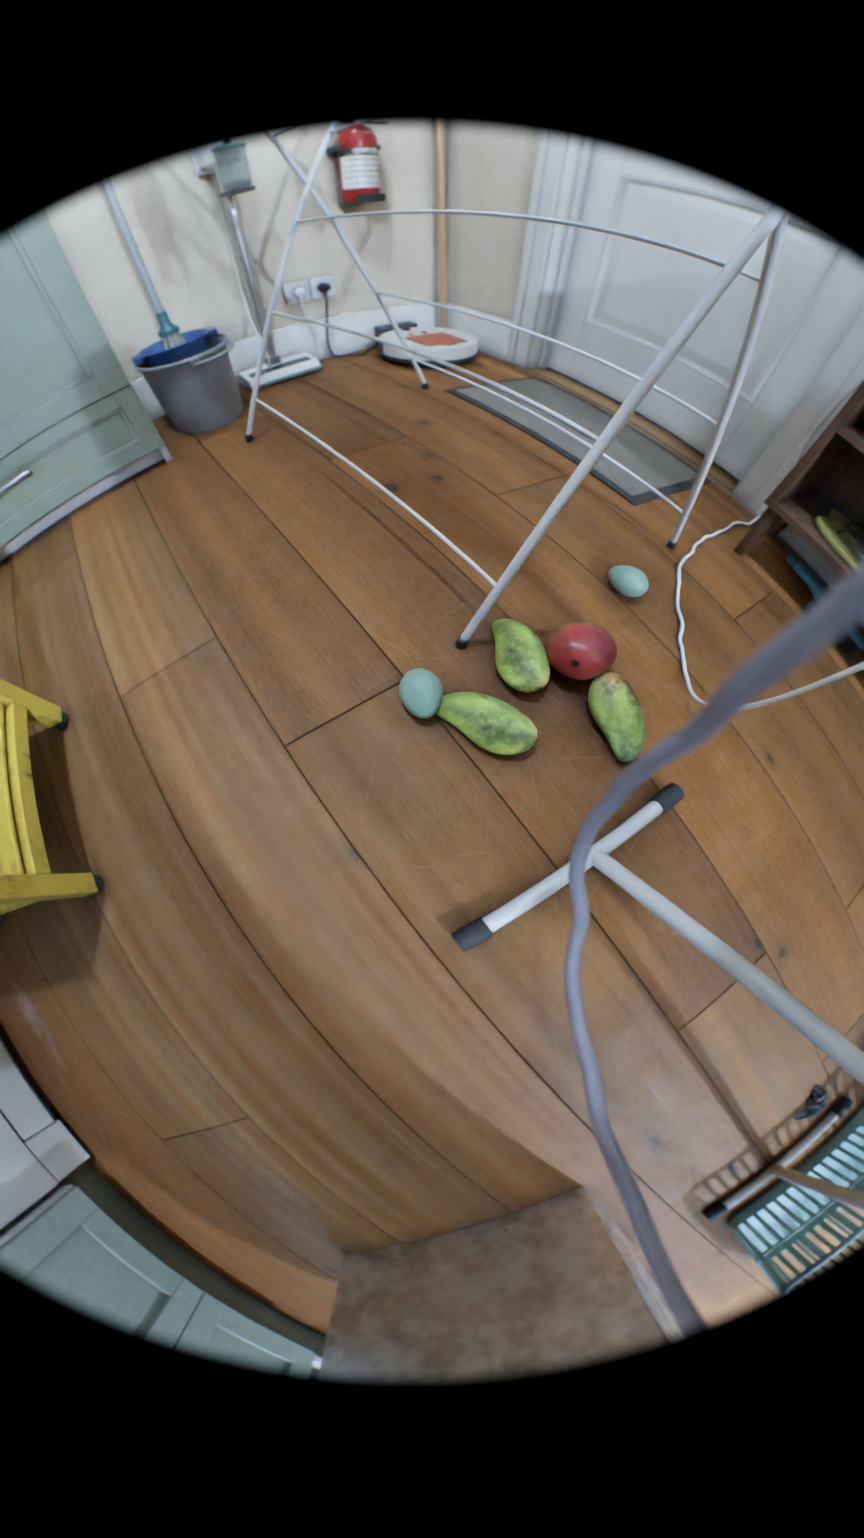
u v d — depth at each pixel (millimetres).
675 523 713
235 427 834
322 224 455
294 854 540
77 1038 447
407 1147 412
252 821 552
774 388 487
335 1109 433
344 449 777
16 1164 232
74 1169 307
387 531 692
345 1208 368
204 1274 263
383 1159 405
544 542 685
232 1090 438
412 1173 396
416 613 639
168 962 494
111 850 539
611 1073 441
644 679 607
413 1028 473
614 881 472
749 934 491
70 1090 413
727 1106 401
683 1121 401
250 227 397
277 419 835
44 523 740
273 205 343
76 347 379
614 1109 421
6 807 407
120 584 678
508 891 524
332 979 493
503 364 946
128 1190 348
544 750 576
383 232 533
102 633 646
